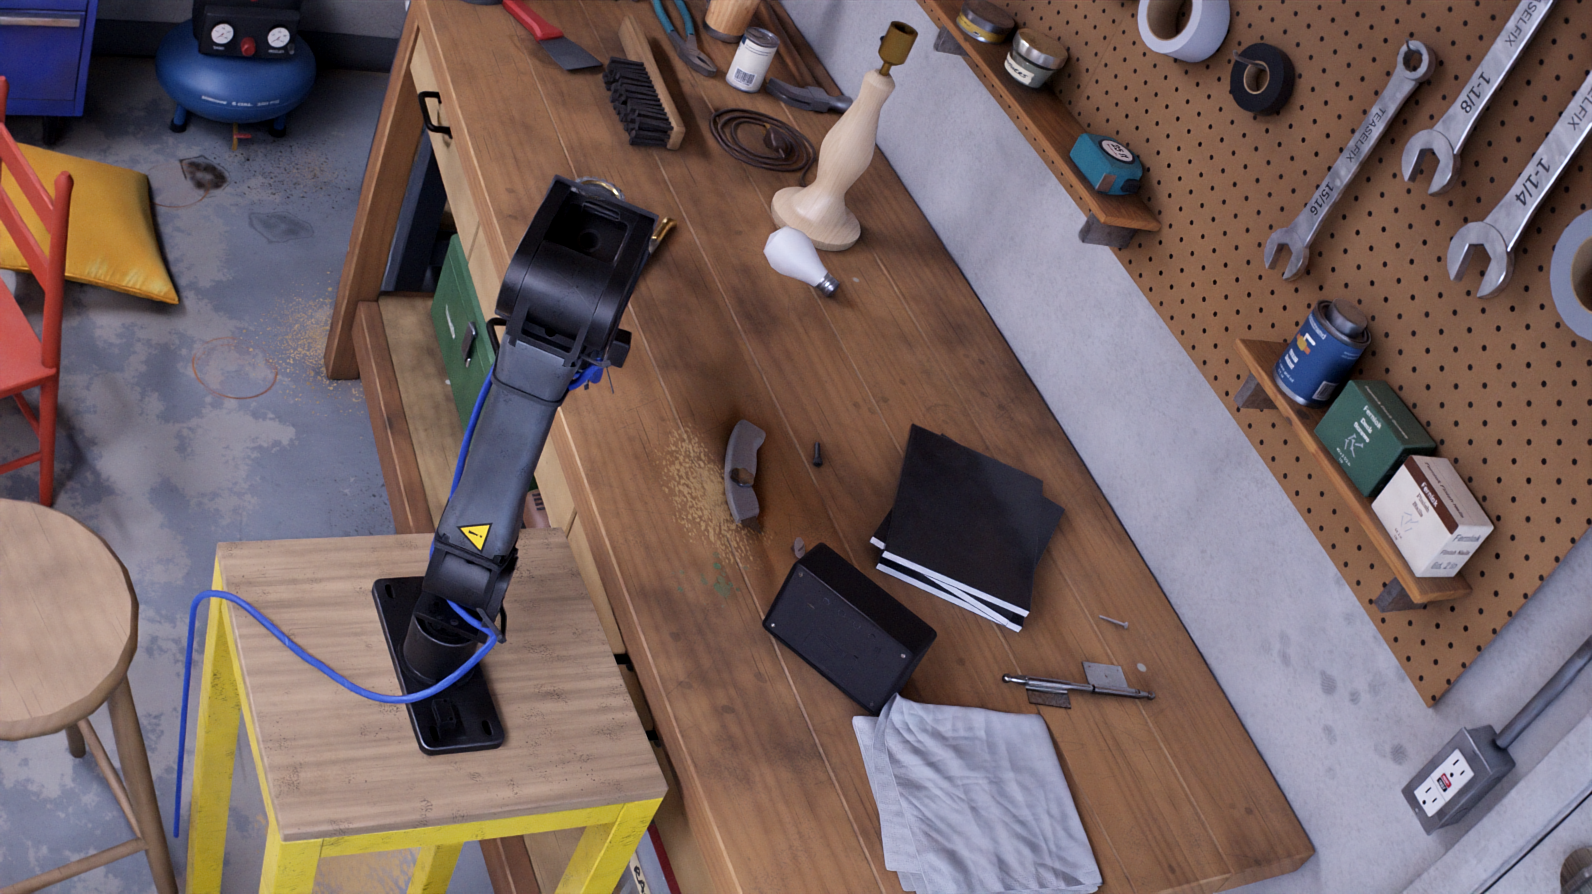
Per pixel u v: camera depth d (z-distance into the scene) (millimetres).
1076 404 1920
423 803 1195
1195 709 1632
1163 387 1780
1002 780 1445
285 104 3150
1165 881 1428
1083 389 1908
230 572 1282
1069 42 1885
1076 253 1918
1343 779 1521
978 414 1881
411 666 1270
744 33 2234
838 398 1796
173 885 1779
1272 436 1595
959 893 1326
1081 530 1789
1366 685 1500
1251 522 1654
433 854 1787
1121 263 1809
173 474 2480
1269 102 1556
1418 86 1404
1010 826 1405
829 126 2290
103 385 2555
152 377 2619
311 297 2944
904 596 1591
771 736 1386
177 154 3109
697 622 1455
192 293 2818
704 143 2114
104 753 1840
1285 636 1604
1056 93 1911
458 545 1203
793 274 1921
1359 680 1509
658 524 1532
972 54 1917
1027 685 1555
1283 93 1548
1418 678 1412
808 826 1325
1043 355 1978
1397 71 1402
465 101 1970
